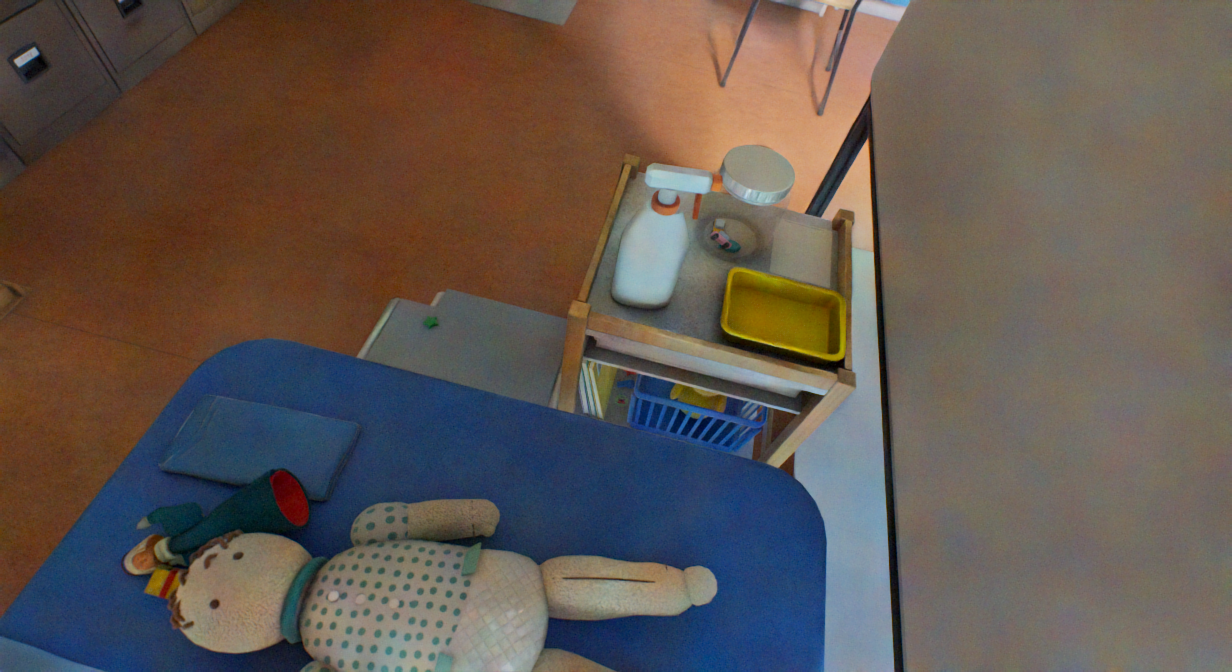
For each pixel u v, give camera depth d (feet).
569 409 3.474
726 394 3.092
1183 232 1.538
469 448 2.373
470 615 1.767
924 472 2.439
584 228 6.735
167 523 1.948
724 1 10.265
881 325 3.363
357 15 8.506
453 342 4.071
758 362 2.707
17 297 5.277
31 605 1.882
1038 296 2.028
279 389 2.404
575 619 2.074
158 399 4.947
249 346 2.494
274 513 1.923
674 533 2.293
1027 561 1.770
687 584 2.023
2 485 4.418
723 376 3.068
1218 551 1.256
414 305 4.198
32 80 5.932
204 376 2.392
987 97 2.731
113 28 6.608
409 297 5.873
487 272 6.185
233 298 5.592
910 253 3.105
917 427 2.585
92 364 5.040
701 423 4.207
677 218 2.440
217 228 6.028
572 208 6.891
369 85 7.651
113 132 6.577
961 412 2.294
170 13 7.247
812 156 8.093
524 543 2.195
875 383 5.120
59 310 5.279
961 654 1.945
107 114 6.720
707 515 2.352
